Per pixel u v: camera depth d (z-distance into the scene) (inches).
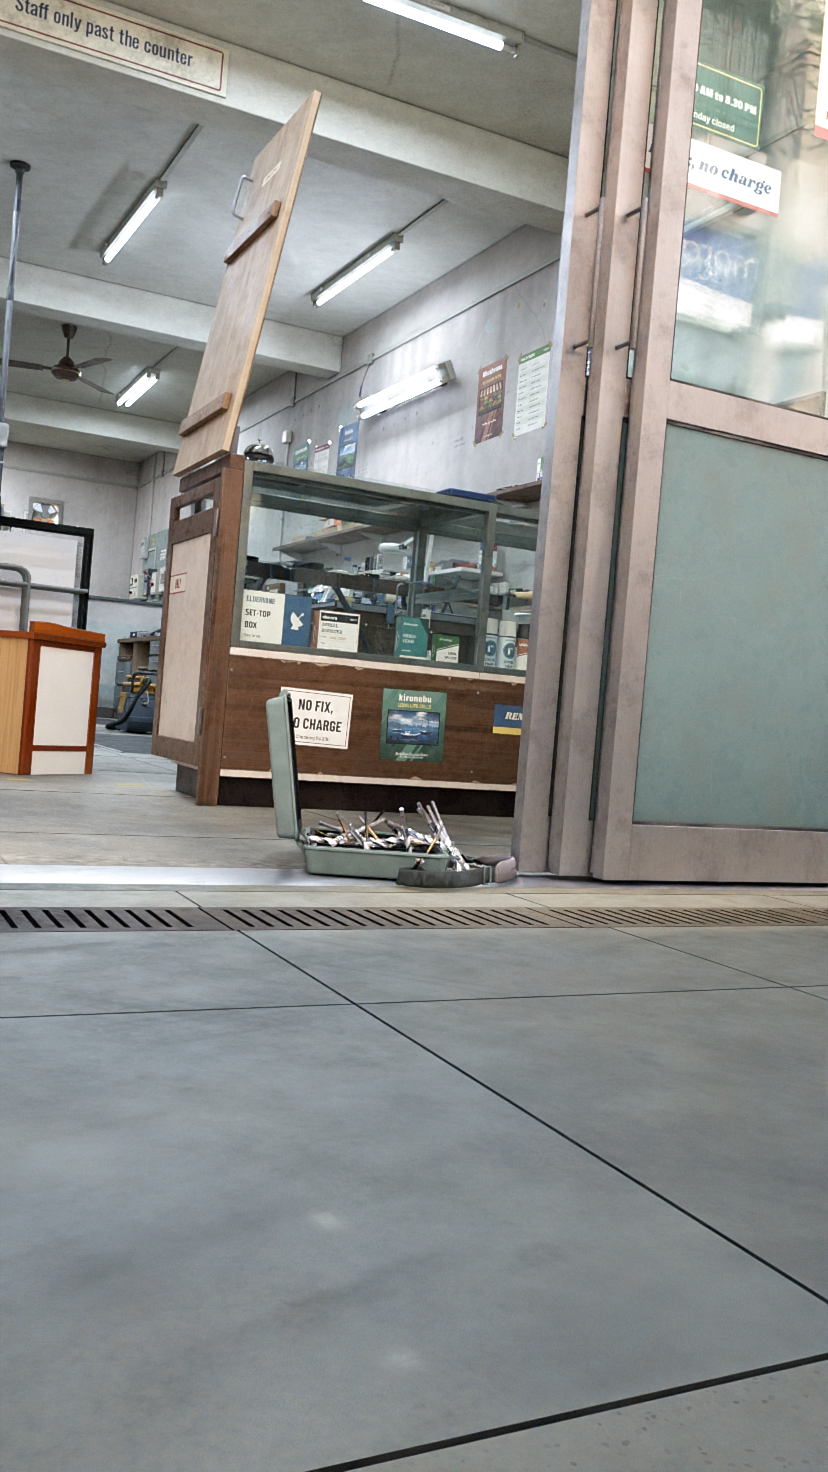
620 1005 49.21
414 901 71.98
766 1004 51.68
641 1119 34.94
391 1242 25.48
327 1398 19.54
